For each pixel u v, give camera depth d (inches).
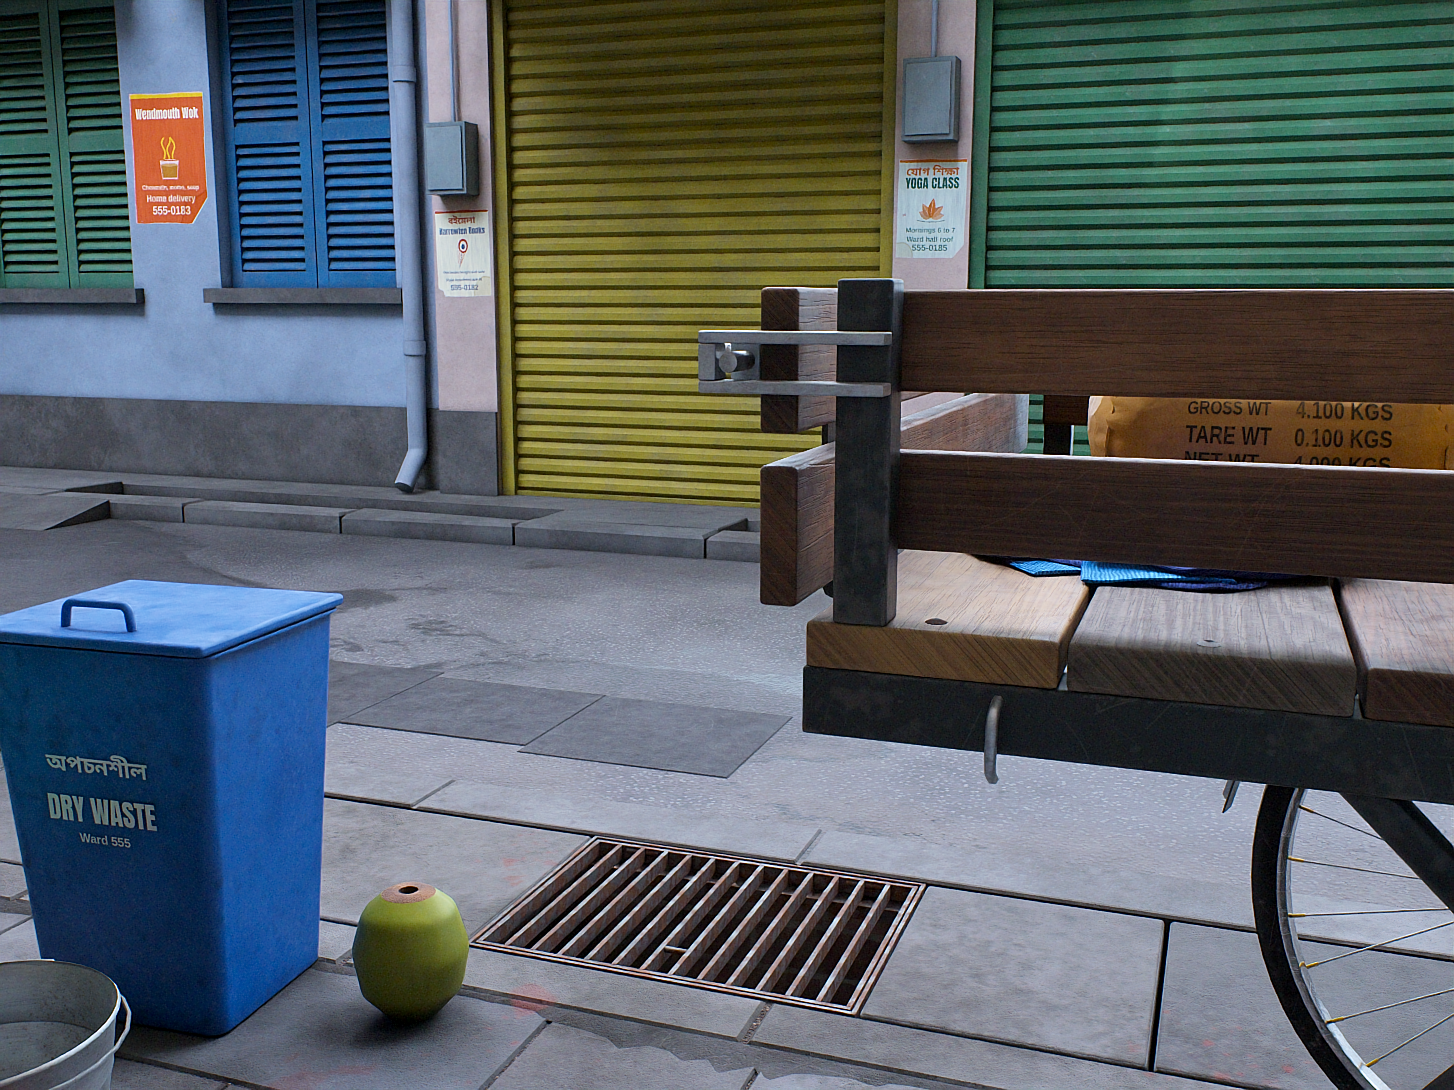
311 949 77.76
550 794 104.93
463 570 192.63
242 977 71.48
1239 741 25.02
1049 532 26.45
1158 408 39.39
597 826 98.49
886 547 26.65
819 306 27.82
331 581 184.96
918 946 80.63
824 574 29.34
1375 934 81.90
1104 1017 72.67
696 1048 69.59
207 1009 70.07
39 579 185.98
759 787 106.93
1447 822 99.96
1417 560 24.31
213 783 67.43
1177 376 25.20
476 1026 71.82
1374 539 24.50
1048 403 55.22
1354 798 24.85
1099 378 25.67
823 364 28.33
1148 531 25.81
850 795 105.23
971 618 27.69
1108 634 26.38
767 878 92.40
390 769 110.90
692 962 80.37
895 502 27.01
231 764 68.58
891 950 80.68
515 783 107.73
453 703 128.61
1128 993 75.20
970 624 27.17
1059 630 26.71
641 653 147.48
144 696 66.73
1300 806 57.46
